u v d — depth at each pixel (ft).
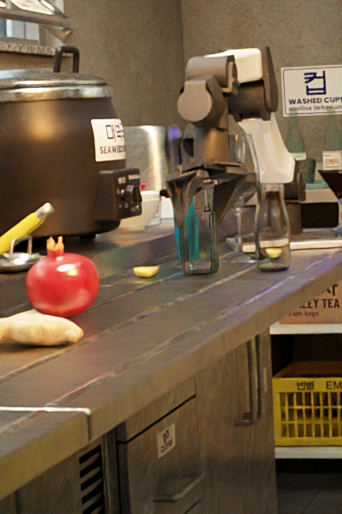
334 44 15.171
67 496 6.616
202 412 9.219
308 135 15.338
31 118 7.924
